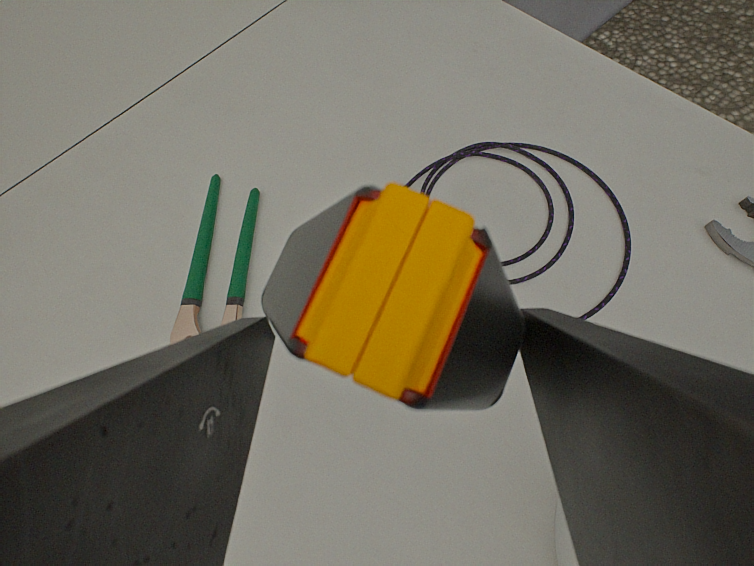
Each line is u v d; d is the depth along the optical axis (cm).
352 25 46.2
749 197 32.1
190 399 6.6
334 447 29.5
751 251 30.5
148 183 40.8
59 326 35.8
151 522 5.5
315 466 29.2
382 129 40.1
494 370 7.7
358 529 27.4
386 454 28.9
